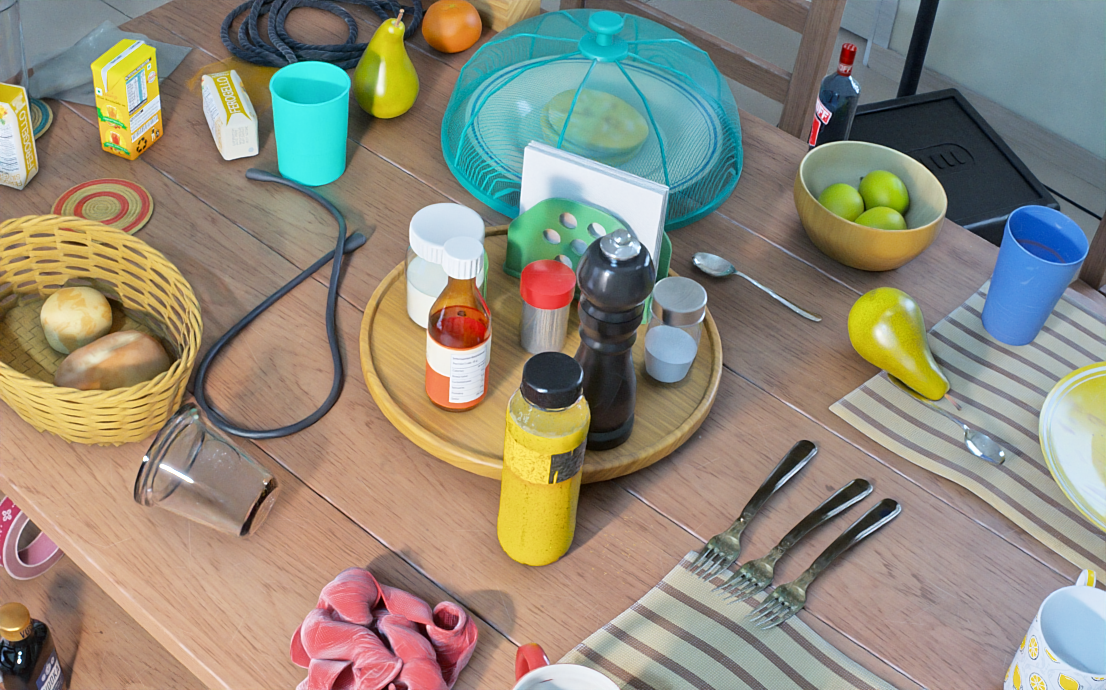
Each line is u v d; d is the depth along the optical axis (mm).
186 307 1162
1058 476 1157
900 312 1224
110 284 1264
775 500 1143
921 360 1219
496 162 1398
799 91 1788
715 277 1336
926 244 1321
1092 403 1239
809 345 1279
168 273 1174
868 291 1340
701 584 1073
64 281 1234
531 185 1209
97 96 1360
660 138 1341
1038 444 1208
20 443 1119
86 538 1057
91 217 1322
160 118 1415
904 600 1078
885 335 1221
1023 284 1239
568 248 1221
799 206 1345
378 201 1378
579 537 1101
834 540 1096
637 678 1007
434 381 1124
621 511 1123
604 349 1063
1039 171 2839
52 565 1398
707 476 1157
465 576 1065
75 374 1106
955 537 1128
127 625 1356
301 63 1366
